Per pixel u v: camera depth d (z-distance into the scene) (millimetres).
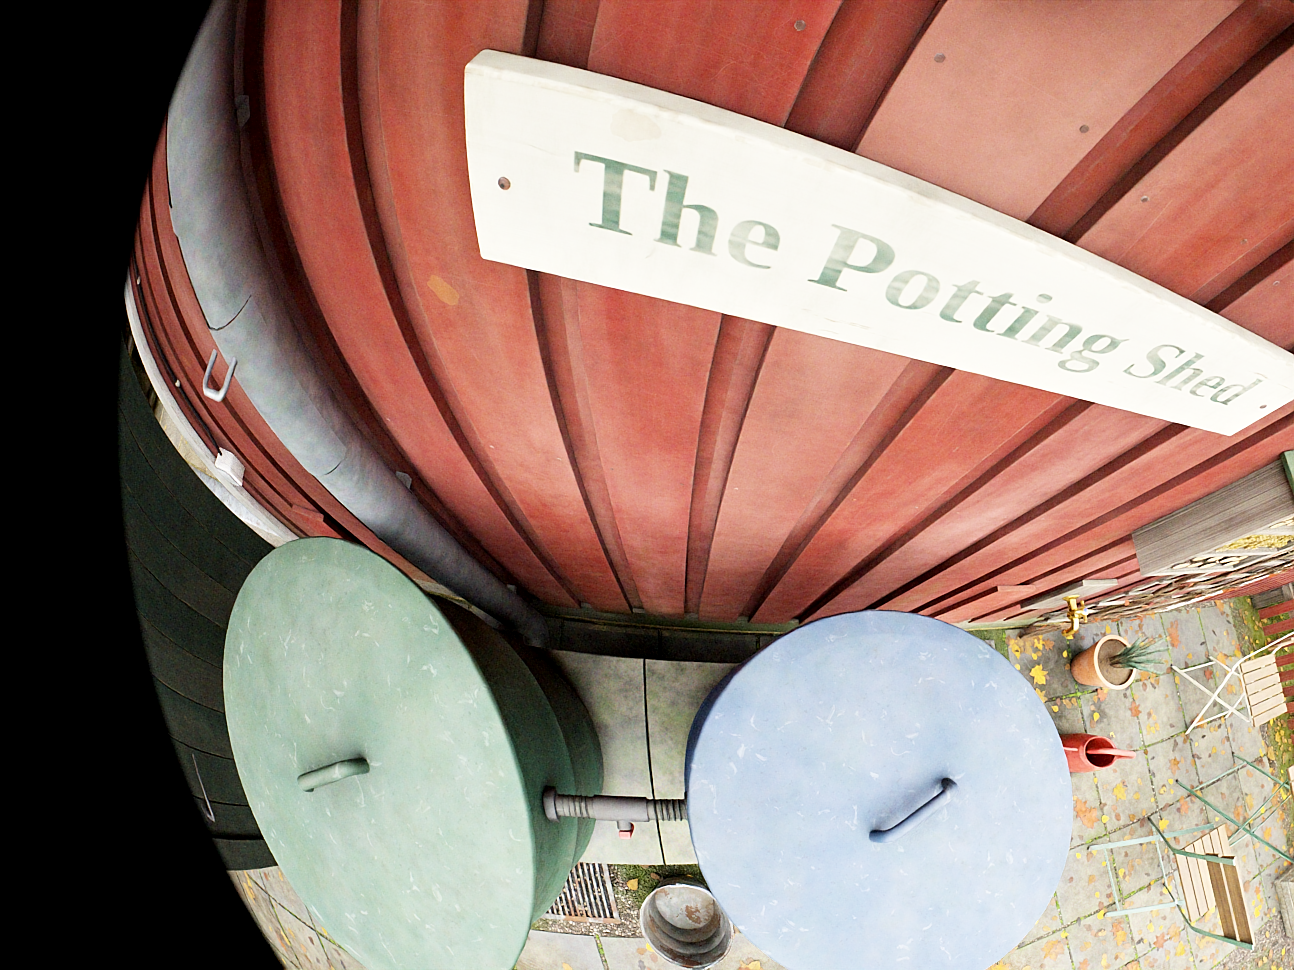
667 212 231
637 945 708
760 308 321
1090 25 228
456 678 263
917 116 255
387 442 290
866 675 633
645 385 382
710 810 415
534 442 393
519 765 284
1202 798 2314
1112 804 2148
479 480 413
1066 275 367
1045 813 688
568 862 366
